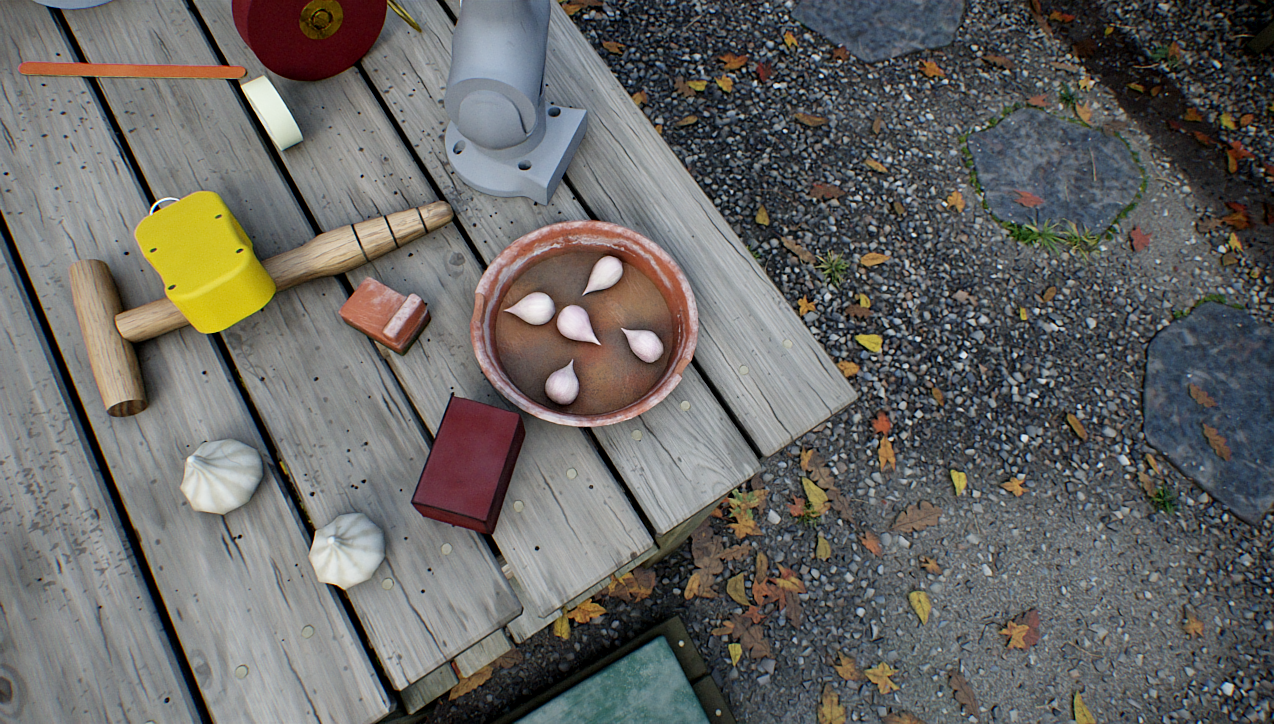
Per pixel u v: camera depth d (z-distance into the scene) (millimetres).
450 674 985
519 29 503
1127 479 1485
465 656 996
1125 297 1656
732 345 593
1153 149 1836
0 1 645
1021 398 1531
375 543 483
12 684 453
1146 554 1429
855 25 1883
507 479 517
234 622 478
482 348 538
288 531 503
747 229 1622
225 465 480
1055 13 1979
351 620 493
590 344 573
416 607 493
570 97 671
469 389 556
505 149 597
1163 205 1766
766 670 1273
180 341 546
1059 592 1380
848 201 1676
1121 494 1472
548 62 684
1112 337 1608
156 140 609
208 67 641
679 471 549
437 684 979
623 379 565
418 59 670
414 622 490
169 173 599
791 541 1368
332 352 555
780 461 1424
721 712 1195
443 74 666
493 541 541
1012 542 1410
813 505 1390
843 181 1701
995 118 1815
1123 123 1851
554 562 514
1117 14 2014
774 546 1357
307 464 522
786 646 1295
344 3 604
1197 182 1806
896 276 1608
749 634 1288
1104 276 1671
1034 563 1396
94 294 526
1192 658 1360
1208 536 1458
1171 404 1555
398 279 584
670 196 641
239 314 498
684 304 573
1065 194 1743
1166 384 1572
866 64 1843
